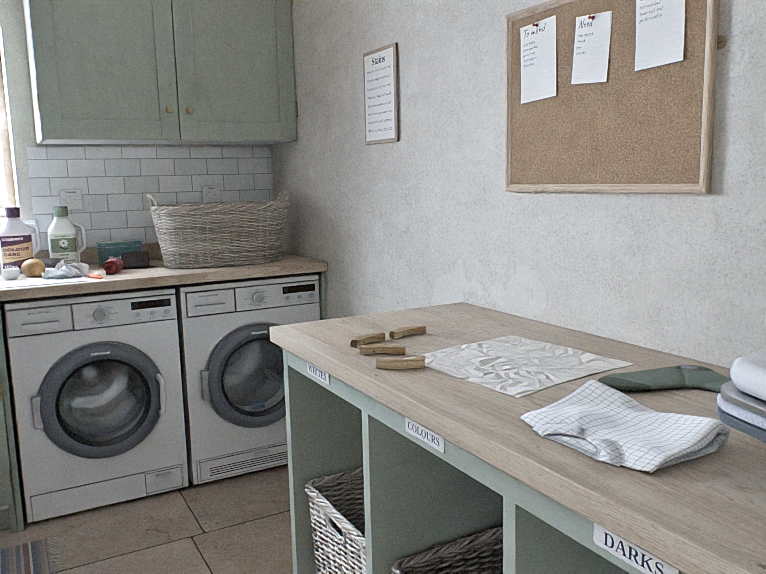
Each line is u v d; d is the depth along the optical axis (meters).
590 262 1.676
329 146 2.903
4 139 3.186
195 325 2.828
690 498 0.831
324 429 1.928
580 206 1.687
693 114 1.380
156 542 2.484
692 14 1.362
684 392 1.227
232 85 3.019
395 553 1.530
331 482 1.940
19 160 2.962
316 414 1.910
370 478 1.474
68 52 2.698
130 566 2.332
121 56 2.791
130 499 2.790
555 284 1.789
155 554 2.404
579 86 1.637
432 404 1.195
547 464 0.938
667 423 1.030
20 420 2.557
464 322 1.853
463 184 2.099
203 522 2.621
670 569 0.794
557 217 1.760
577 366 1.406
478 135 2.012
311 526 1.945
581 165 1.655
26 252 2.861
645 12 1.455
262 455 3.042
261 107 3.093
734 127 1.320
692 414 1.116
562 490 0.901
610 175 1.581
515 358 1.478
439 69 2.153
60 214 2.922
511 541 1.057
